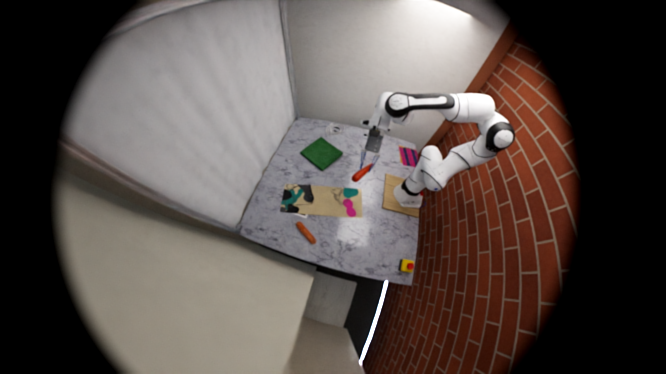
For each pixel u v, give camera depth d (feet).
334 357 2.305
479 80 1.675
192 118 1.275
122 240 0.428
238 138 2.197
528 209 0.900
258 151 2.879
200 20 0.728
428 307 2.239
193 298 0.446
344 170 3.298
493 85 1.428
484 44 1.076
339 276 4.860
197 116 1.336
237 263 1.400
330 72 3.084
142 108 0.711
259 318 0.552
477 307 1.211
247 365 0.252
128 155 0.722
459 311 1.487
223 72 1.378
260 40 1.628
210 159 1.755
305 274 2.449
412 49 1.919
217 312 0.447
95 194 0.532
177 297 0.385
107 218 0.458
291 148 3.621
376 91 3.162
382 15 1.549
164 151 1.088
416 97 1.253
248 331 0.420
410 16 1.371
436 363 1.265
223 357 0.243
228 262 1.275
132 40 0.356
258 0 1.121
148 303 0.256
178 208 1.309
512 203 1.172
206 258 1.049
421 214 3.927
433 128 3.354
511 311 0.706
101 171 0.478
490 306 1.019
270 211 2.936
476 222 1.842
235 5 0.918
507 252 1.086
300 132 3.864
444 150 3.286
